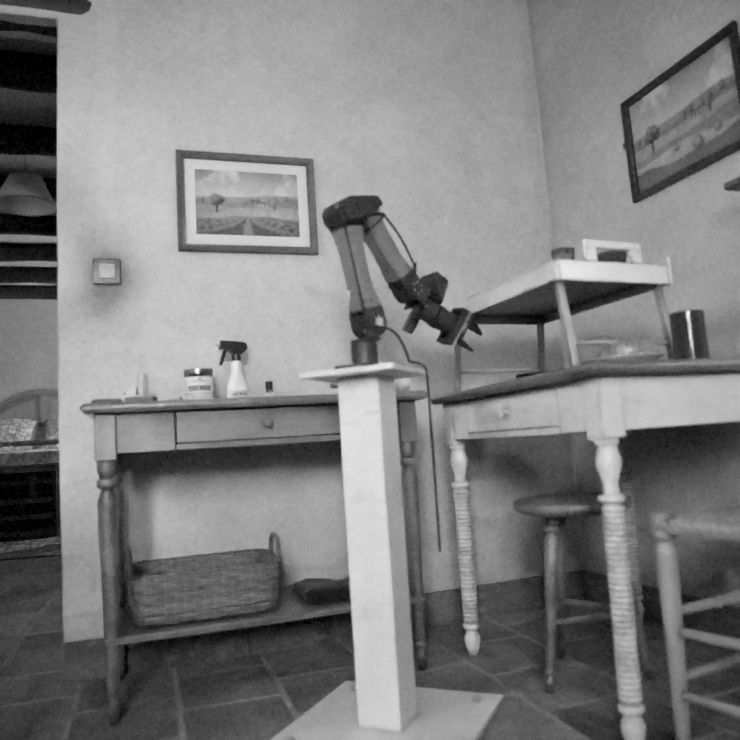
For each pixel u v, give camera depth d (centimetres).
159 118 216.8
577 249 243.5
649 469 210.9
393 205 239.2
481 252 248.1
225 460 209.7
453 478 233.1
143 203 211.7
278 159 226.2
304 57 235.7
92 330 202.2
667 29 197.5
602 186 229.0
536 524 241.0
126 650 192.8
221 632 201.7
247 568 171.6
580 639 197.5
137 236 209.9
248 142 225.2
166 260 211.8
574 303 193.6
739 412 141.7
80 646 189.2
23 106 388.2
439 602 224.6
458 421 191.3
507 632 209.5
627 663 125.8
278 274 222.7
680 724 117.4
